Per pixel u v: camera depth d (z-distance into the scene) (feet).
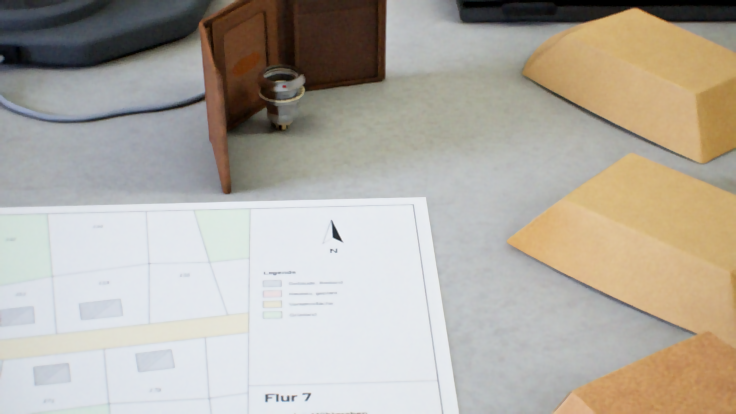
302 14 3.145
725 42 3.500
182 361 2.535
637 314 2.642
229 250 2.802
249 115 3.193
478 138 3.133
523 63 3.404
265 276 2.735
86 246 2.811
